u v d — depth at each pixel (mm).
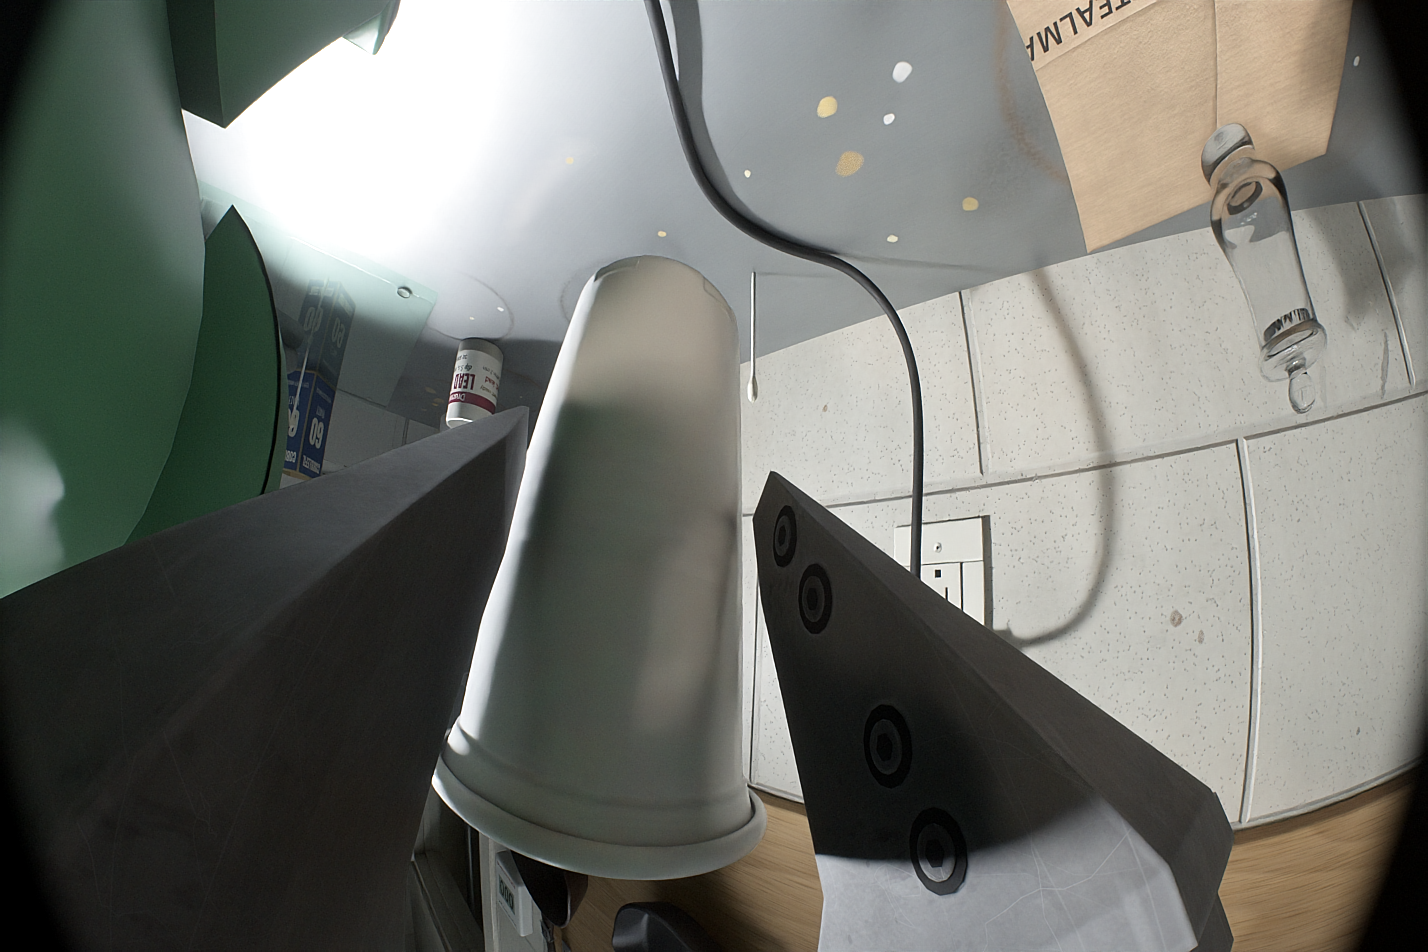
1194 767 126
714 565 72
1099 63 112
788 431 392
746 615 388
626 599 62
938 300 311
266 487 130
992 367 274
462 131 192
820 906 263
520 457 68
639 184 236
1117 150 143
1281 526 106
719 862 52
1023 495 246
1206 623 140
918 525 219
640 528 66
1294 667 83
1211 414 153
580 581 62
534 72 168
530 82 172
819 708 58
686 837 53
